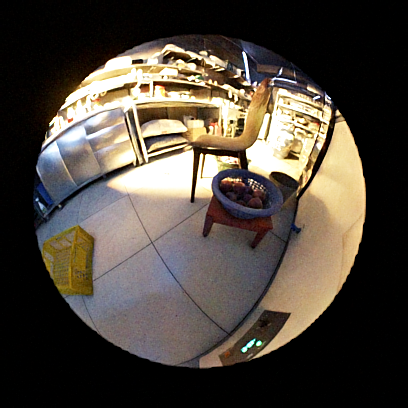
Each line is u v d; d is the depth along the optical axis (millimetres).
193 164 561
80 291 210
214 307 317
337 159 213
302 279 169
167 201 783
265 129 2379
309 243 249
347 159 128
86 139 659
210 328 248
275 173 719
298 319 70
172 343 186
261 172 1151
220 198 340
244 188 406
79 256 326
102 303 253
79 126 526
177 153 1631
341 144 166
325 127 444
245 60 1425
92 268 374
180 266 451
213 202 478
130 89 950
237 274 416
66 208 705
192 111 1936
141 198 812
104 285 328
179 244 535
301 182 782
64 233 348
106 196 842
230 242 540
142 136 1177
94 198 824
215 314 294
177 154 1592
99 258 429
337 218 150
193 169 582
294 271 232
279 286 246
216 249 514
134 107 820
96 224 601
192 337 217
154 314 282
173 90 1393
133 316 255
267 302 227
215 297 349
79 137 593
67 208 706
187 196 824
